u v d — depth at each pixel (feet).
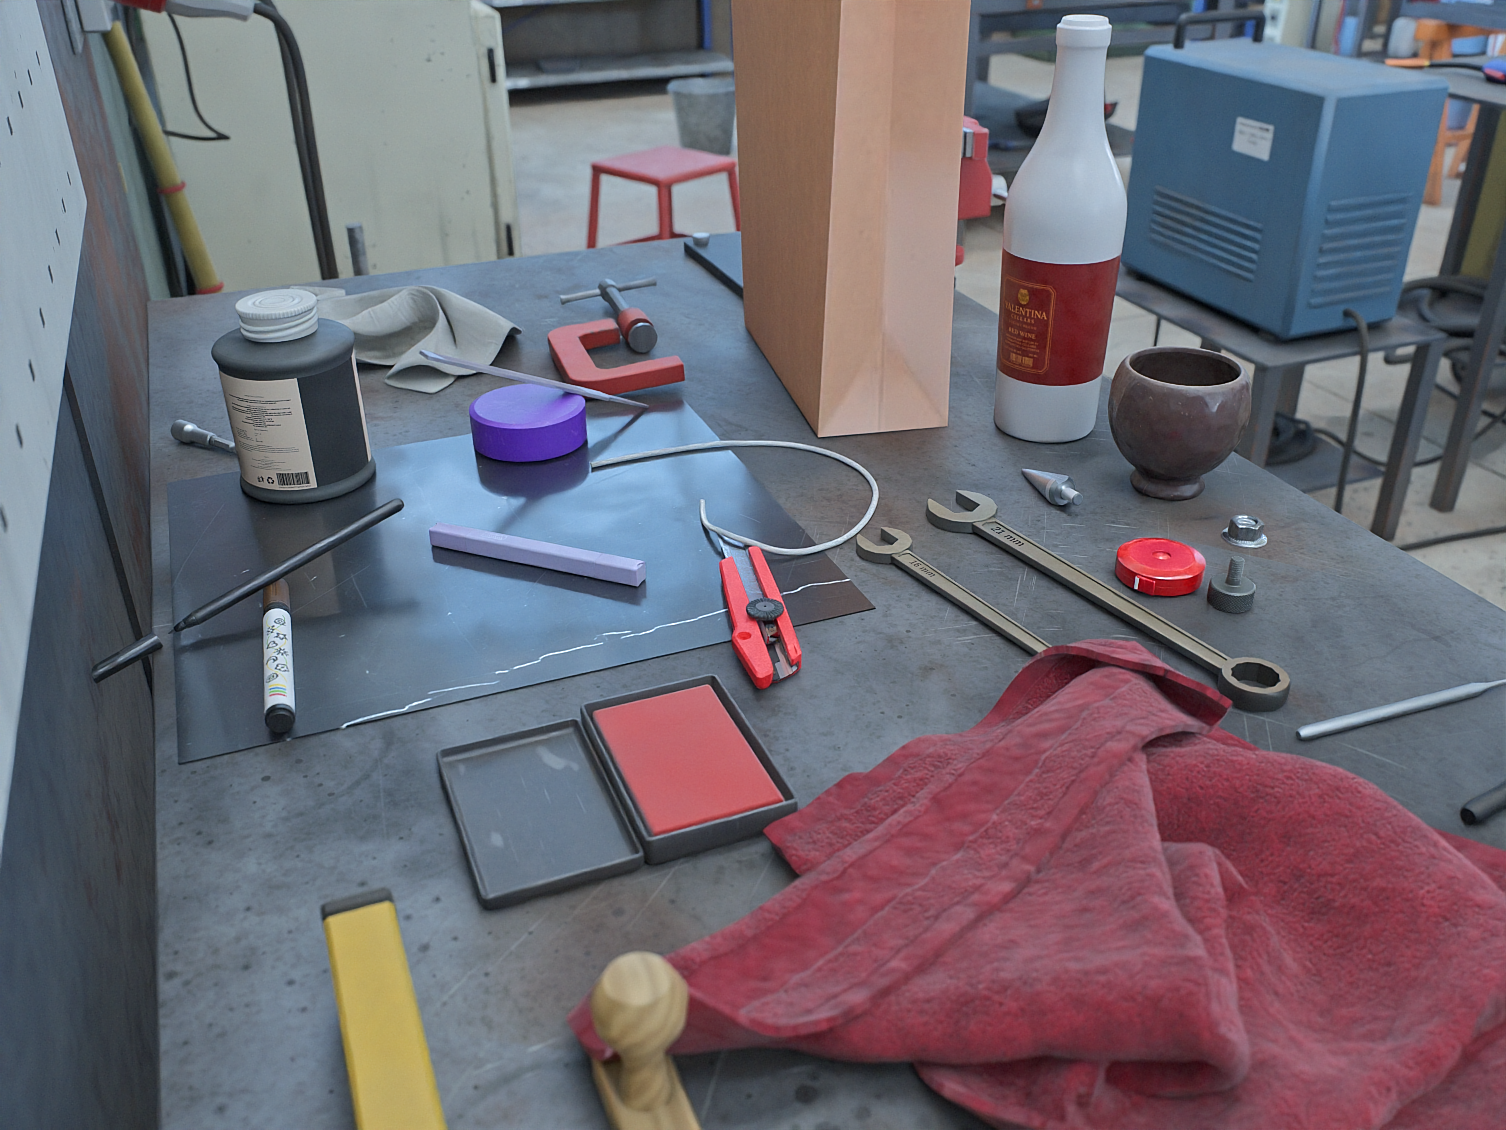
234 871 1.916
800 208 3.130
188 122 7.258
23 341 1.904
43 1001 1.563
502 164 8.005
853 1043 1.562
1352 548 2.720
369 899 1.621
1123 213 2.944
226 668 2.363
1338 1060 1.562
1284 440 8.605
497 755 2.130
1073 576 2.586
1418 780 2.074
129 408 4.039
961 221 13.809
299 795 2.062
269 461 2.870
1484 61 9.132
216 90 7.239
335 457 2.910
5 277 1.864
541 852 1.931
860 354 3.148
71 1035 1.666
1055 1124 1.409
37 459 1.821
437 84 7.647
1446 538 8.487
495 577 2.635
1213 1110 1.507
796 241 3.196
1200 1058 1.463
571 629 2.467
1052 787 1.889
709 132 17.837
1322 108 7.036
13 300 1.891
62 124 3.030
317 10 7.246
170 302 4.138
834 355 3.115
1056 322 3.009
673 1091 1.507
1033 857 1.789
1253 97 7.481
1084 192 2.876
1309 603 2.534
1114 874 1.705
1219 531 2.787
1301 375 9.921
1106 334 3.086
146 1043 2.162
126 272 4.974
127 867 2.324
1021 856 1.797
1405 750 2.140
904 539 2.715
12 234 2.002
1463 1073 1.559
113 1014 1.948
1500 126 9.888
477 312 3.615
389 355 3.688
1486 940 1.626
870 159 2.940
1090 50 2.795
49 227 2.440
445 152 7.834
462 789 2.057
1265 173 7.507
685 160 11.459
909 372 3.197
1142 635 2.441
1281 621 2.479
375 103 7.569
